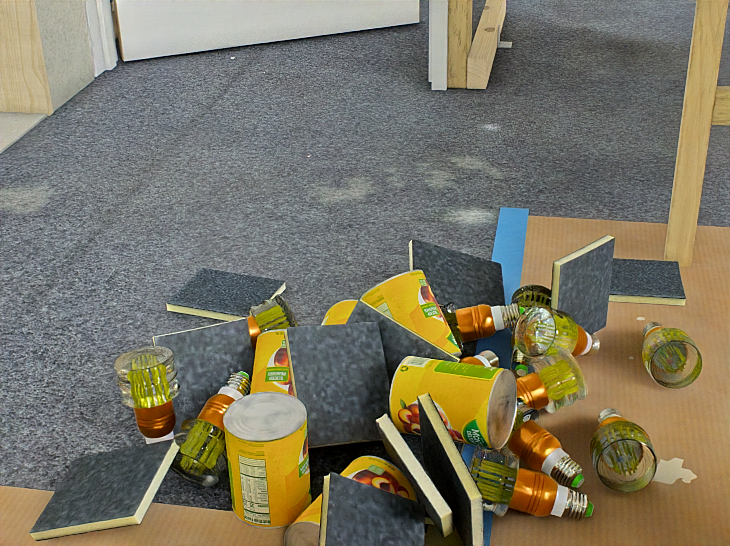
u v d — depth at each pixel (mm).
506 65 2186
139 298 1371
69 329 1308
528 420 1047
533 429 1037
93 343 1278
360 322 1100
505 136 1839
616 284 1347
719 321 1286
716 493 1013
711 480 1030
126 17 2213
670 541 957
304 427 963
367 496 895
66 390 1192
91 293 1386
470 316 1203
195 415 1083
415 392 1004
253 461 948
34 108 1981
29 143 1863
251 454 945
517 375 1195
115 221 1576
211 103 2024
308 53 2292
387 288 1139
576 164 1723
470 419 978
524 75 2127
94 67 2175
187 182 1696
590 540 961
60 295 1383
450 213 1573
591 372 1197
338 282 1396
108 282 1411
